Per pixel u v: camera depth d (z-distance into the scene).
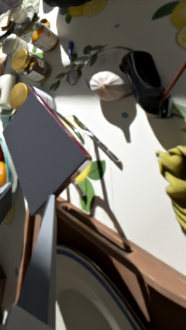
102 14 0.382
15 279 0.293
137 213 0.206
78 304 0.200
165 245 0.179
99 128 0.284
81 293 0.202
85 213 0.244
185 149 0.181
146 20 0.295
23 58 0.403
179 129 0.206
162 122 0.222
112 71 0.307
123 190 0.225
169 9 0.272
